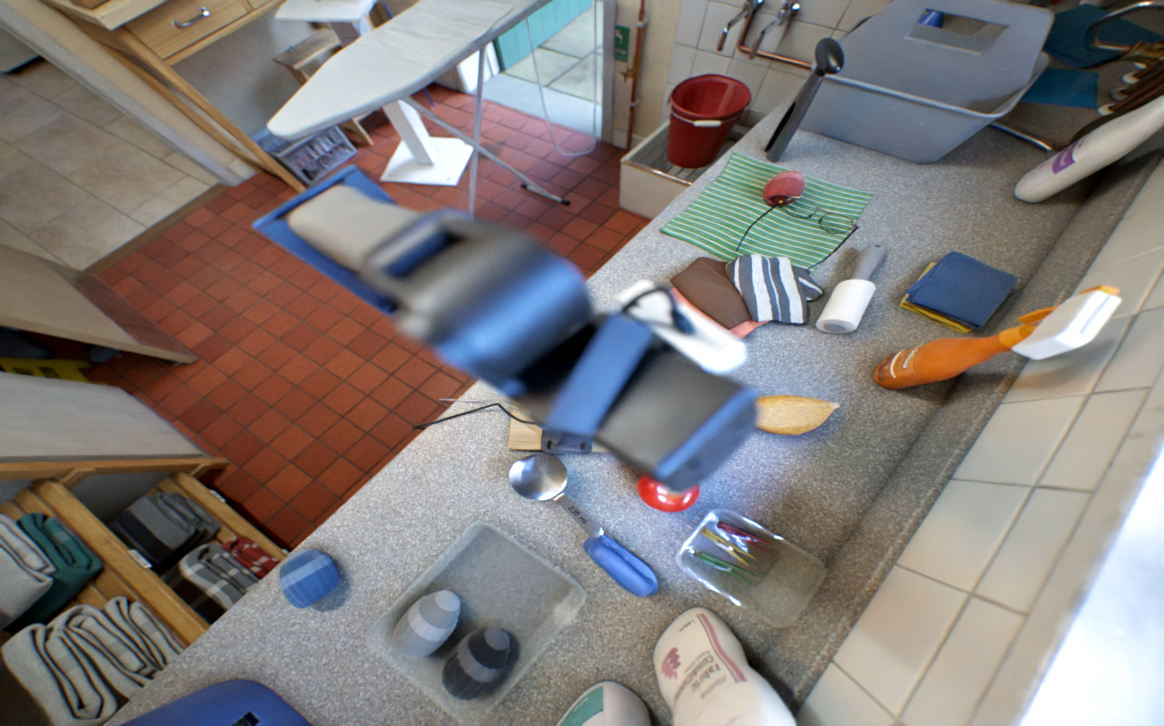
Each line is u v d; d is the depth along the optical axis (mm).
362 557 498
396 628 435
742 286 560
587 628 452
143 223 1985
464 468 530
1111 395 346
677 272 620
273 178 2042
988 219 614
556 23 2263
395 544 501
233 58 1701
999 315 555
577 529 492
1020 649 249
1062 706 227
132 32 1213
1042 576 284
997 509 351
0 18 1237
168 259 1885
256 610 484
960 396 496
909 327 558
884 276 591
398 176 1957
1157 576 246
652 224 658
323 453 1473
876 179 658
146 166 2144
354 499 526
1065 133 665
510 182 1909
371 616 473
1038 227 603
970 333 549
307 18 1235
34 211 2076
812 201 650
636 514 493
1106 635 237
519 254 114
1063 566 264
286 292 1762
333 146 1939
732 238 635
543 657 445
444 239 142
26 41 1325
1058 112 683
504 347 118
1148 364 340
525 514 503
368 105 888
